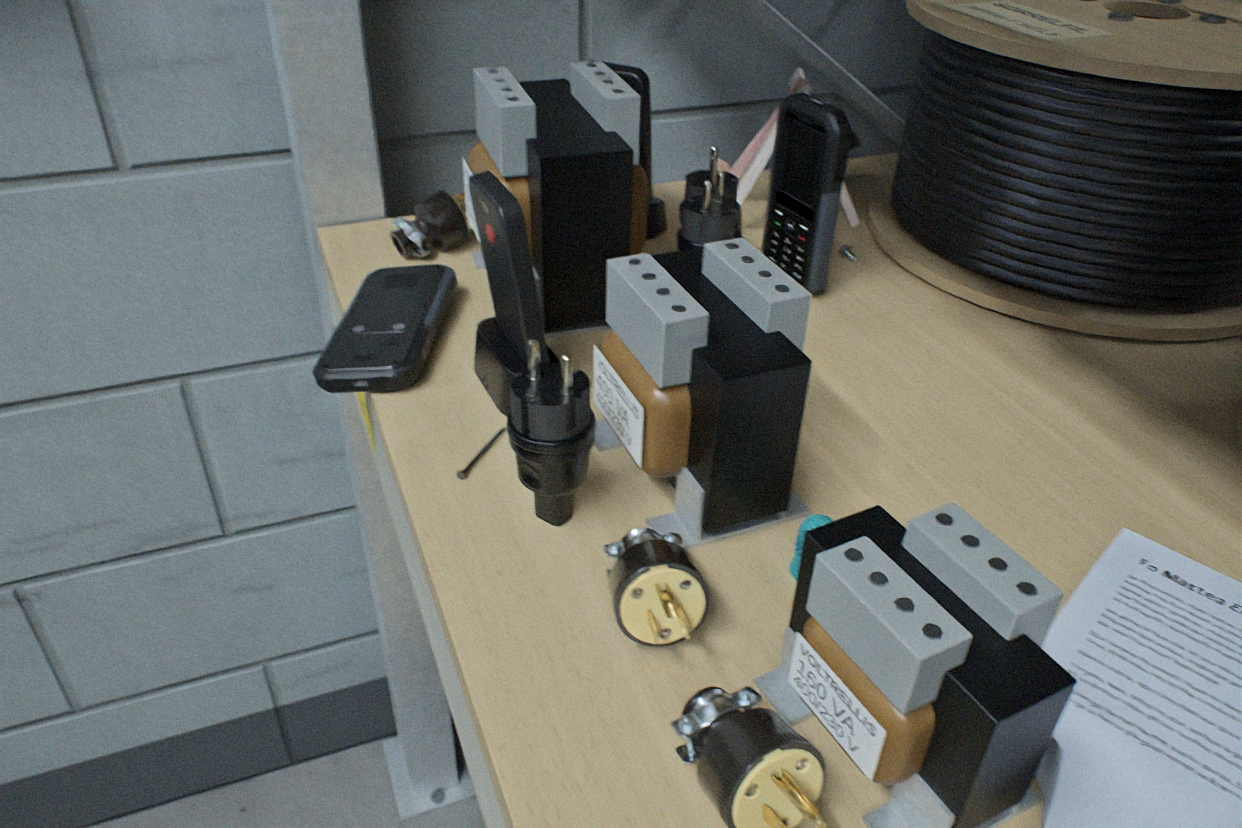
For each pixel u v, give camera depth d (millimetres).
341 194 737
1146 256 605
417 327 574
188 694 1100
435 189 877
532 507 475
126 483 924
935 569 331
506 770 353
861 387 572
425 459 505
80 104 733
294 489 1000
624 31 862
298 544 1041
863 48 964
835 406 555
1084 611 425
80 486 907
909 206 715
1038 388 576
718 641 406
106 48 719
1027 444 528
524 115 551
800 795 307
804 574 358
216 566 1017
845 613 315
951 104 643
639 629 390
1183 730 374
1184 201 582
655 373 422
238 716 1149
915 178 698
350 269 684
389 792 1205
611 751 361
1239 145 561
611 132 571
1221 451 527
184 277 835
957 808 310
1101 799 348
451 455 508
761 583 435
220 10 733
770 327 426
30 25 693
